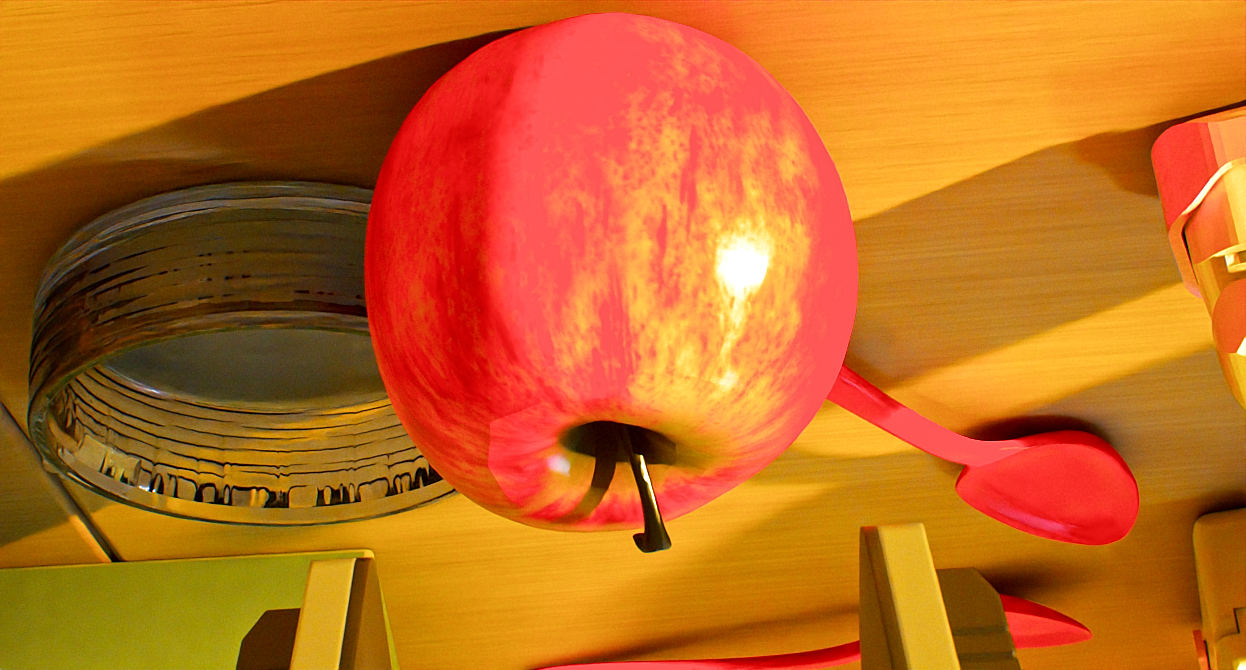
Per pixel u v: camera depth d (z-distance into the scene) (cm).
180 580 46.4
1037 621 52.2
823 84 31.2
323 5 28.6
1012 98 31.9
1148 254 36.8
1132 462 45.5
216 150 31.7
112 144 31.3
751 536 48.0
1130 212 35.3
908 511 47.2
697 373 26.0
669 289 25.6
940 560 50.3
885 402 39.6
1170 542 50.2
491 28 29.3
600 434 28.3
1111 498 44.8
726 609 52.5
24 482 42.4
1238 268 31.1
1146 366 41.0
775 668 53.7
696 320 25.8
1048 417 42.9
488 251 26.1
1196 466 45.9
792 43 30.1
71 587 46.3
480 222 26.3
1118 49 30.8
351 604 21.6
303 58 29.7
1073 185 34.4
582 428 28.2
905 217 35.0
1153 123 32.8
